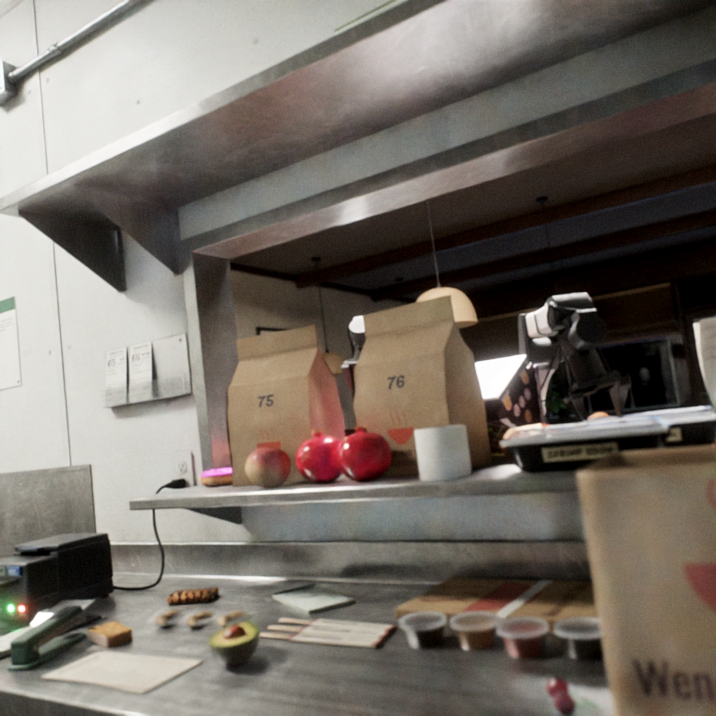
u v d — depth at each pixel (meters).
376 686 0.789
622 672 0.575
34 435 1.952
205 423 1.583
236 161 1.411
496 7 0.973
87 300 1.834
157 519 1.670
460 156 1.249
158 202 1.597
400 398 1.171
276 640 1.007
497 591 1.079
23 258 1.998
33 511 1.942
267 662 0.915
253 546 1.458
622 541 0.579
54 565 1.338
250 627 0.962
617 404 1.296
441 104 1.258
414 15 0.971
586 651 0.793
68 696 0.872
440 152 1.271
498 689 0.742
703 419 1.025
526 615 0.940
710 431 1.035
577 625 0.846
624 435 0.891
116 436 1.759
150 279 1.700
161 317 1.676
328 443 1.182
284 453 1.234
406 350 1.200
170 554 1.595
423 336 1.197
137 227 1.556
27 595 1.284
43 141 1.951
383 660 0.872
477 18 0.995
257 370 1.382
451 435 1.017
